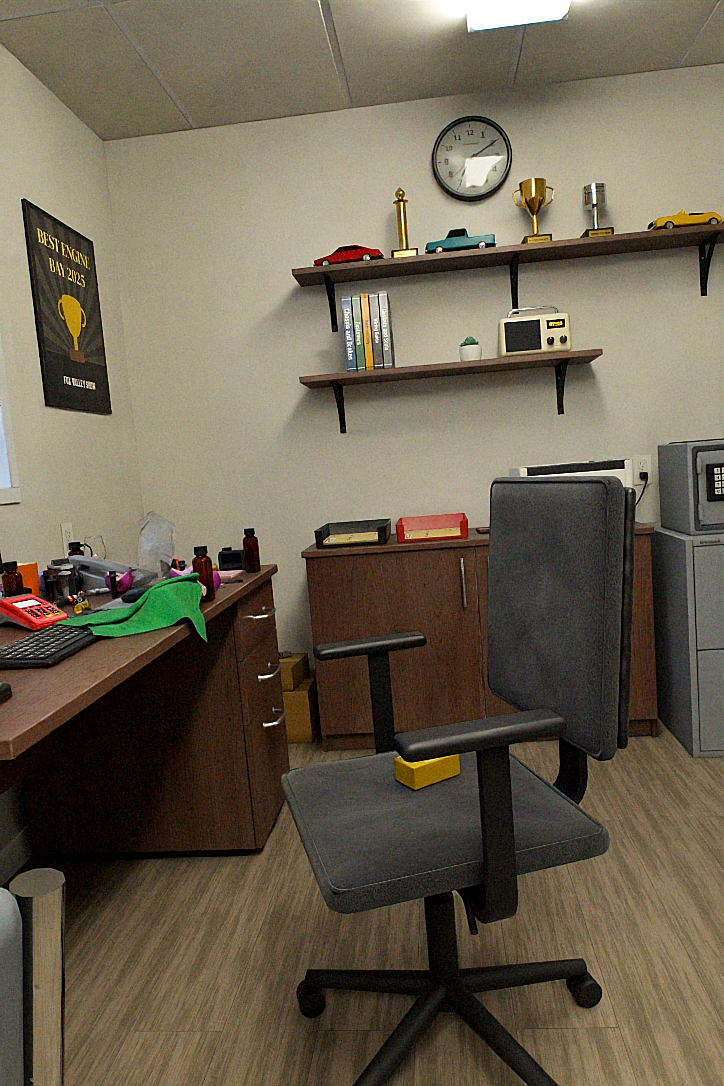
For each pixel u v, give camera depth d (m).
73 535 2.538
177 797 2.019
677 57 2.704
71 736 2.028
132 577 1.985
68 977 1.586
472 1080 1.238
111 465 2.877
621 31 2.504
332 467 3.066
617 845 1.937
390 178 2.923
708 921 1.597
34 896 0.302
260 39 2.386
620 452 2.956
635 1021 1.335
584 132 2.841
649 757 2.464
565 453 2.976
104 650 1.308
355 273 2.858
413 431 3.021
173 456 3.121
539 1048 1.293
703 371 2.895
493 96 2.857
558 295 2.914
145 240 3.035
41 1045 0.310
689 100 2.795
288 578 3.132
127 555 2.965
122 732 2.014
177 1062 1.328
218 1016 1.436
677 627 2.497
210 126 2.962
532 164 2.871
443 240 2.786
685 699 2.464
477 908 1.064
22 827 2.114
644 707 2.604
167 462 3.126
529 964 1.365
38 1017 0.309
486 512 3.029
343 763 1.438
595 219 2.766
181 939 1.689
